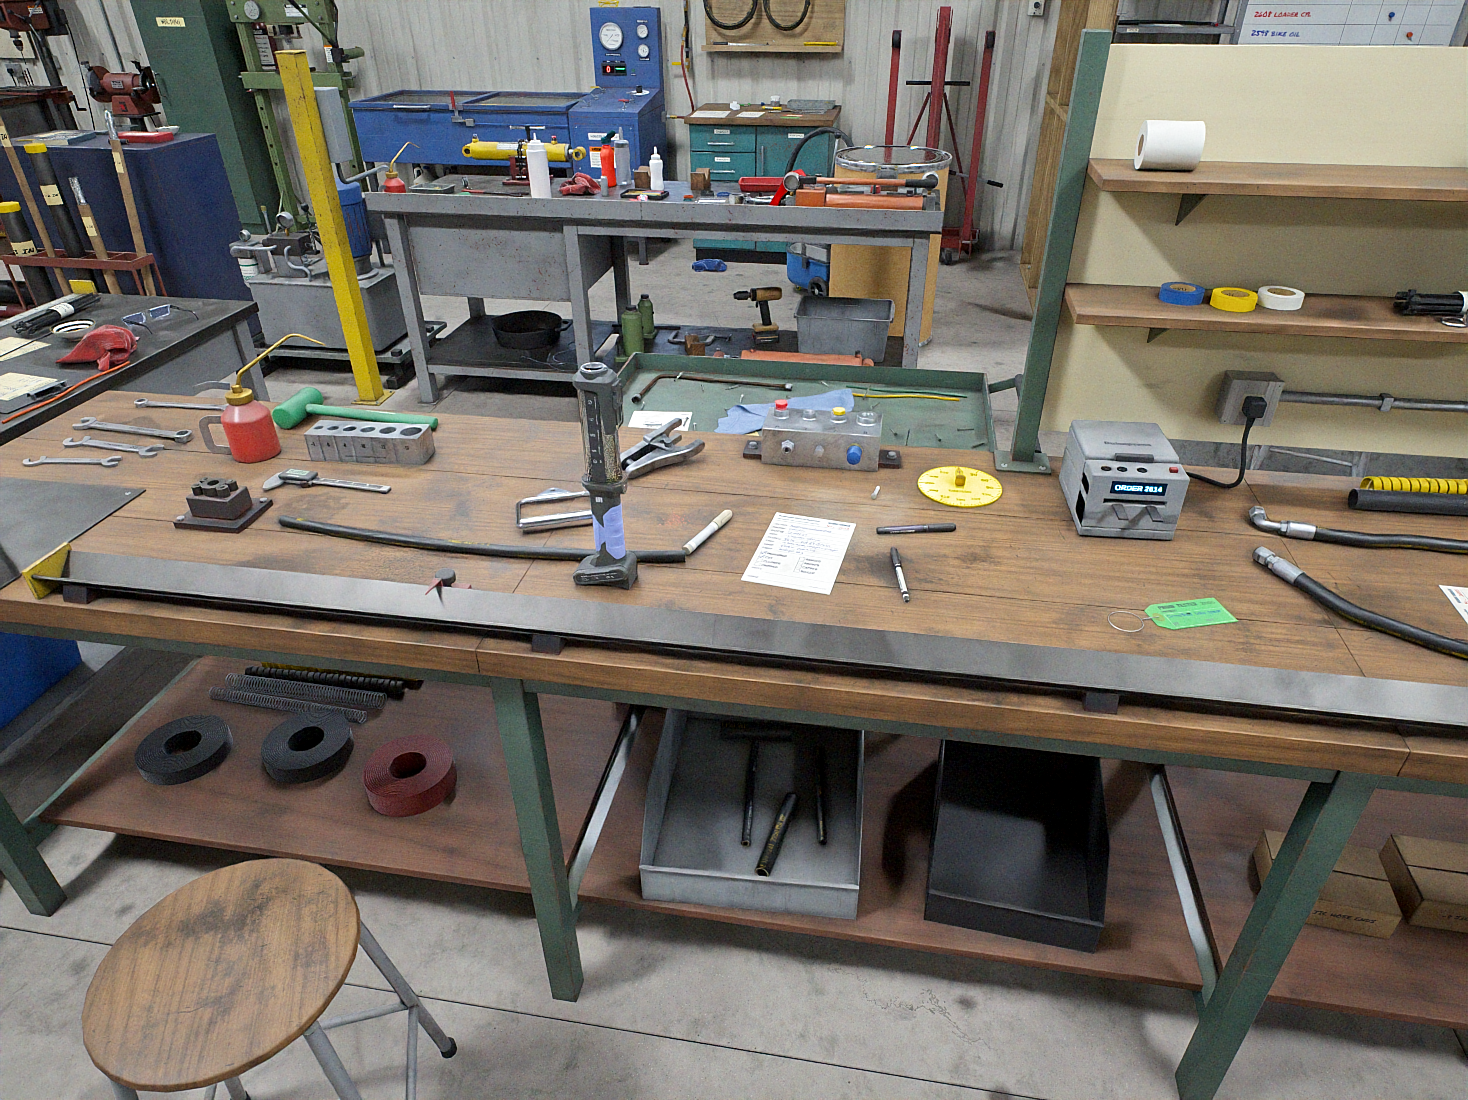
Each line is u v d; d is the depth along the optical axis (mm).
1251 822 1888
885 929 1683
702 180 4033
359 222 4180
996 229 6382
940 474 1713
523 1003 1797
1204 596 1389
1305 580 1382
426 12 6249
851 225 3468
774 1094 1651
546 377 4072
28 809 2214
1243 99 1405
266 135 6479
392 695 2225
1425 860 1718
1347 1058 1701
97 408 1992
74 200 4253
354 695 2225
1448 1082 1664
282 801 1945
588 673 1275
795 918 1703
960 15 5747
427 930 1933
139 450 1806
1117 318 1444
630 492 1668
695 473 1729
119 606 1378
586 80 6313
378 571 1455
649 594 1399
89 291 2738
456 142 5921
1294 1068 1686
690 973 1849
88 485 1690
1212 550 1497
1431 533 1539
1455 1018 1537
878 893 1748
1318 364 1594
